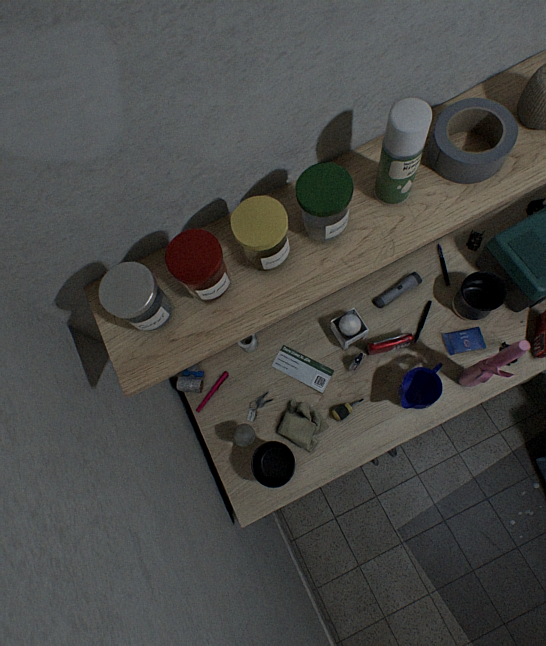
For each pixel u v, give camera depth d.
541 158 0.678
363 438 1.176
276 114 0.586
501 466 1.875
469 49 0.652
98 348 0.886
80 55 0.412
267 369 1.264
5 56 0.385
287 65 0.527
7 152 0.462
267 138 0.617
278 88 0.550
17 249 0.586
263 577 1.239
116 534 0.610
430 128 0.719
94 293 0.711
